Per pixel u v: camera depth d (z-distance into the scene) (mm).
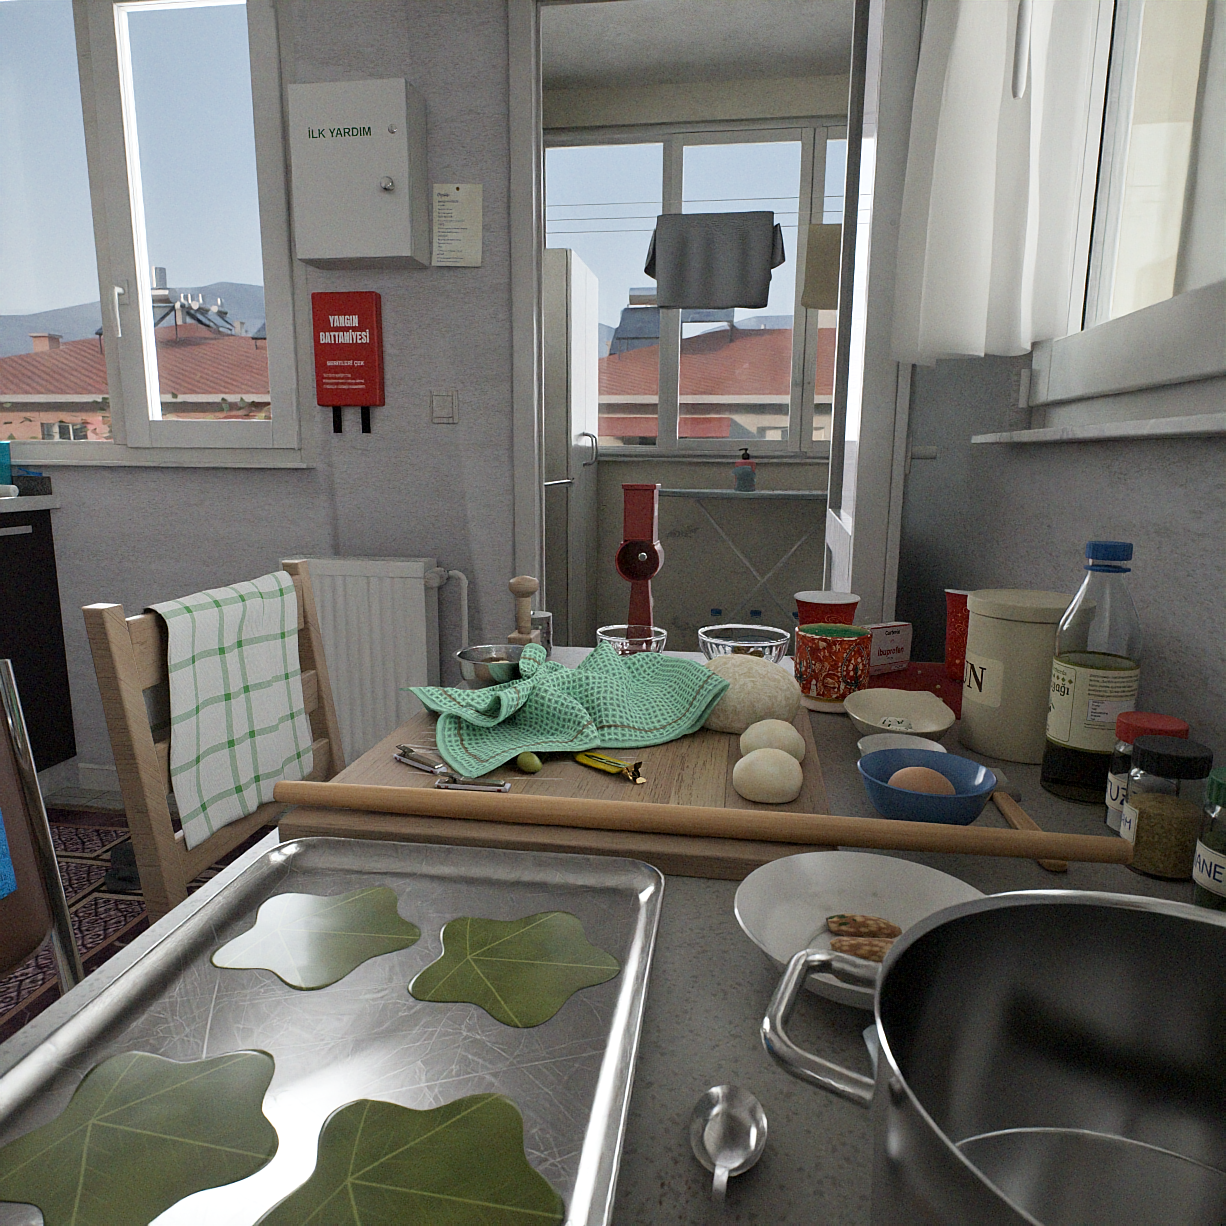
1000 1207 208
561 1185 334
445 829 615
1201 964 336
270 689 1073
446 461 2320
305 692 1192
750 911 493
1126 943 346
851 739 874
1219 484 688
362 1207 323
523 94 2153
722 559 4052
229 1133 357
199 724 952
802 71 3588
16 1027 1557
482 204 2186
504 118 2142
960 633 1072
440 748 763
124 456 2491
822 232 3488
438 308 2250
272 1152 348
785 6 3070
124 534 2502
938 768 692
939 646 1650
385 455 2342
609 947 495
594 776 719
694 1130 358
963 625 1069
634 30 3254
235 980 461
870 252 1305
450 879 572
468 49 2126
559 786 697
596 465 3983
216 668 984
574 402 3439
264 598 1094
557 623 3552
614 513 4090
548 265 3303
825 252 3497
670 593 4118
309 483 2389
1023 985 351
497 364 2253
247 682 1049
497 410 2274
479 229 2198
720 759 762
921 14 1237
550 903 543
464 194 2188
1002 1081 358
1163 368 809
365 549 2399
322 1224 316
